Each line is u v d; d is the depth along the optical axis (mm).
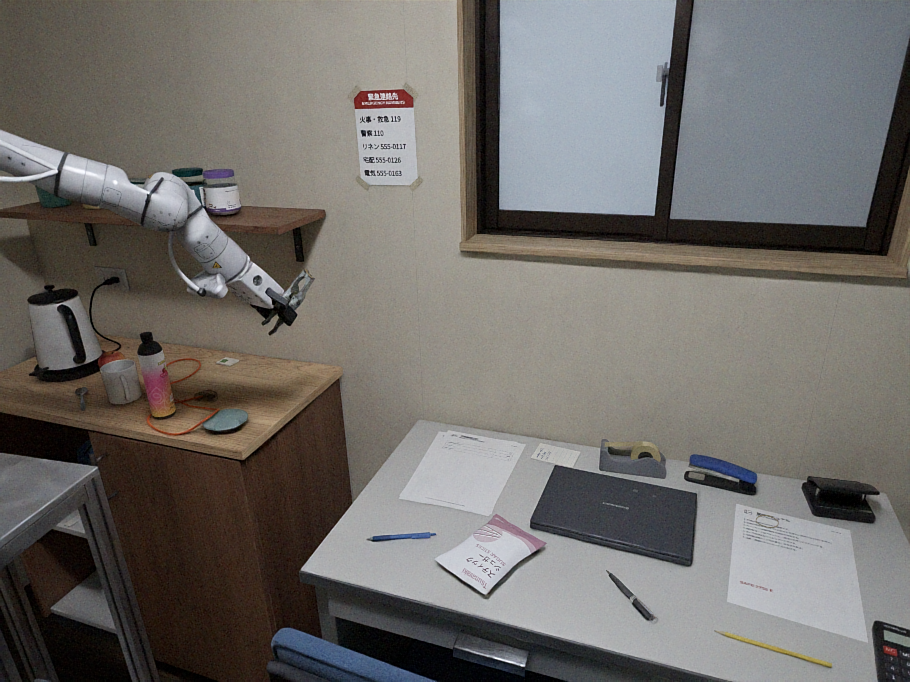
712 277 1323
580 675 1055
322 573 1177
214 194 1487
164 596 1648
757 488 1384
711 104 1285
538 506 1308
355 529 1291
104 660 1866
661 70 1306
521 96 1428
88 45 1626
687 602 1090
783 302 1294
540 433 1609
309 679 791
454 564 1161
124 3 1545
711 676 957
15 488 1206
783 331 1316
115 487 1540
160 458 1441
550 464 1489
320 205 1574
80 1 1585
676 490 1346
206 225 1088
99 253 1891
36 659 1550
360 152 1482
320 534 1731
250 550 1457
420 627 1144
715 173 1331
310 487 1651
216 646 1655
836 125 1227
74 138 1757
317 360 1764
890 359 1267
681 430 1476
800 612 1063
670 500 1315
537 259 1437
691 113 1303
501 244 1437
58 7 1613
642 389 1470
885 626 1009
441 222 1482
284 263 1677
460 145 1392
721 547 1215
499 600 1105
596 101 1380
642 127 1368
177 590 1618
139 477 1493
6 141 929
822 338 1295
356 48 1394
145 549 1597
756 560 1179
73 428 1965
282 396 1569
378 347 1677
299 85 1472
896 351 1258
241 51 1489
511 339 1536
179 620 1667
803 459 1404
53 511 1175
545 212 1503
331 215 1574
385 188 1497
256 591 1508
